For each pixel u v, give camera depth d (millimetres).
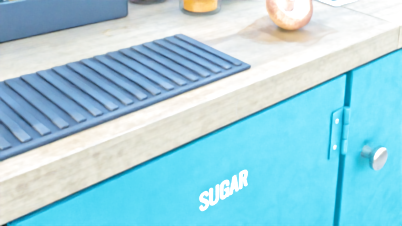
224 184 471
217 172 460
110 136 364
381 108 665
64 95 405
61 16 535
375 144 675
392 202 759
